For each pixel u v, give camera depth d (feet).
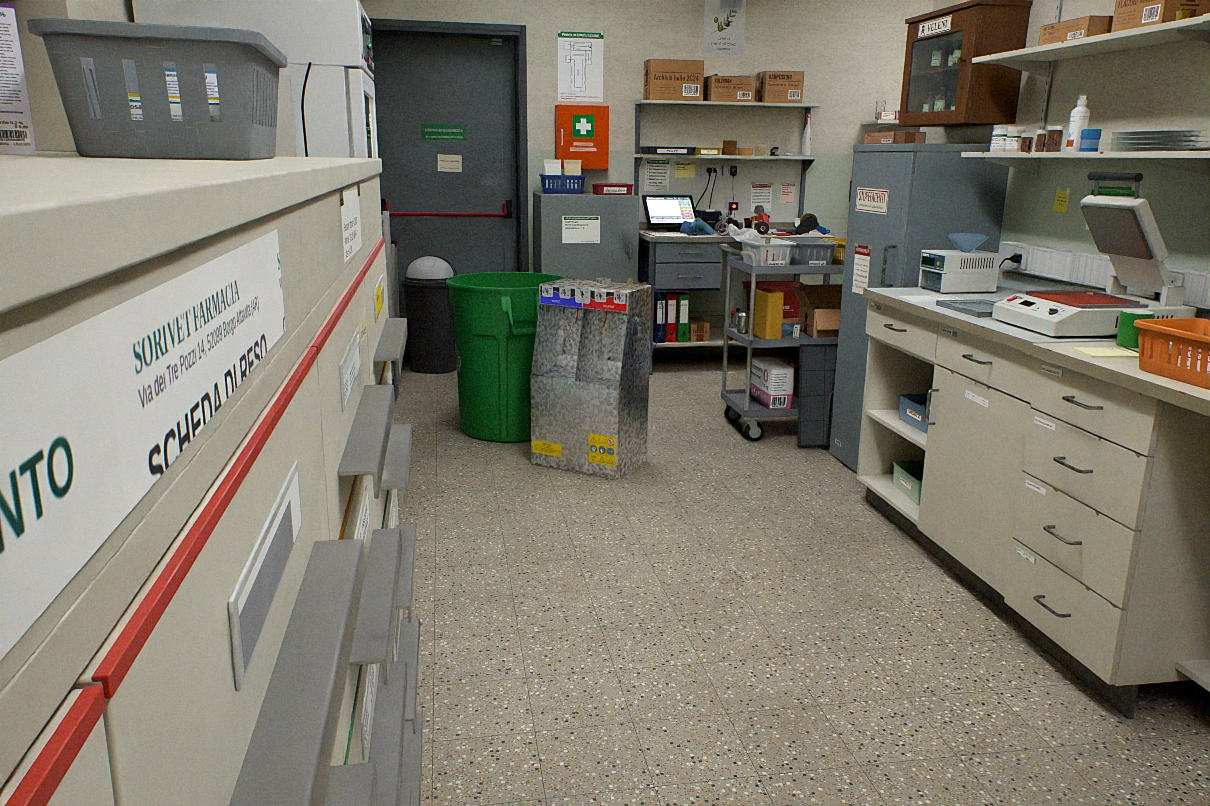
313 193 2.226
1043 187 11.570
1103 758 7.464
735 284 21.832
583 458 13.728
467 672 8.502
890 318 11.556
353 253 3.276
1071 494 8.233
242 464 1.375
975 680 8.517
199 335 1.192
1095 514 7.942
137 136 2.962
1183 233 9.452
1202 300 9.032
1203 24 8.250
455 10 19.247
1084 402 8.027
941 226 12.280
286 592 1.709
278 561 1.593
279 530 1.610
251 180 1.503
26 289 0.685
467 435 15.543
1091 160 10.723
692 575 10.517
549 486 13.254
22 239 0.682
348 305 2.970
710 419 16.742
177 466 1.087
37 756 0.718
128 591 0.914
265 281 1.643
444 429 15.902
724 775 7.153
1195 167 8.928
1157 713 8.085
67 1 4.425
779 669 8.629
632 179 20.774
